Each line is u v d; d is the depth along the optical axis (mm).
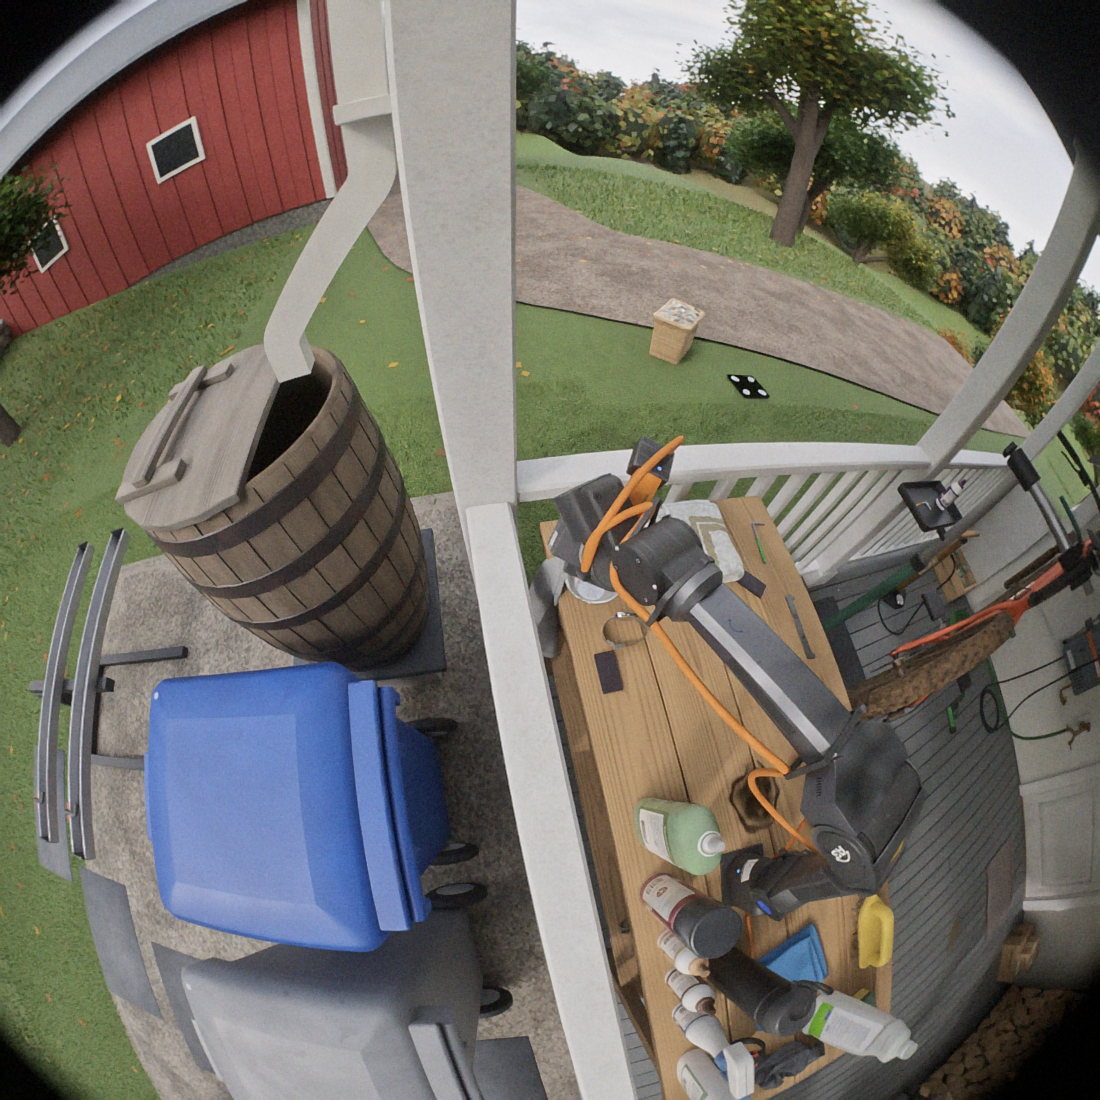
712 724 568
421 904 443
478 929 1004
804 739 212
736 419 2184
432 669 1159
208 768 471
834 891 215
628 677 608
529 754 506
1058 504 2391
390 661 1155
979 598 1495
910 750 1221
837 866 184
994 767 1067
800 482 894
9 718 1036
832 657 615
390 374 2353
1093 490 342
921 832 1011
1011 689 1193
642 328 2711
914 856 960
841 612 1253
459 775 1276
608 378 2334
